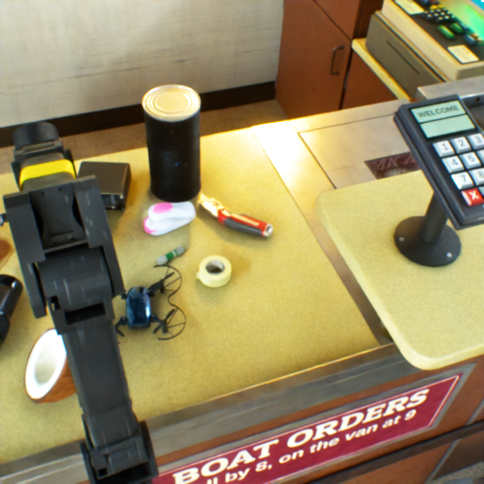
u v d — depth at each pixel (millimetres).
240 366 928
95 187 560
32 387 855
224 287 1032
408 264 796
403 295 760
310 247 1102
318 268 1069
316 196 1196
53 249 1020
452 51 1610
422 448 1294
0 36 2252
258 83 2814
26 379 874
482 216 670
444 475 1580
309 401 934
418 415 1159
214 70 2680
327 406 983
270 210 1164
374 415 1077
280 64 2596
